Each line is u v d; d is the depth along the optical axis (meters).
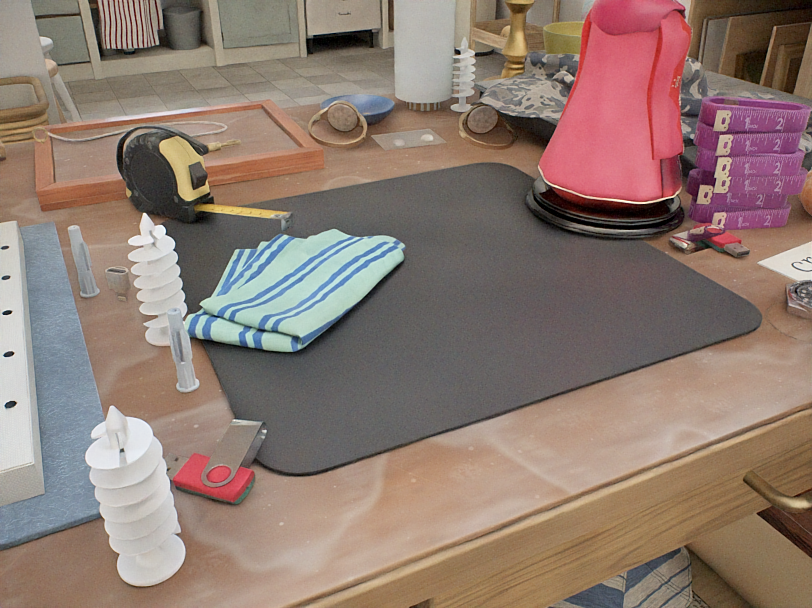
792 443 0.419
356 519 0.340
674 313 0.488
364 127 0.804
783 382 0.427
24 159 0.764
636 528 0.443
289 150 0.721
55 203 0.647
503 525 0.340
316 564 0.319
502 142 0.799
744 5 2.494
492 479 0.362
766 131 0.569
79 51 4.029
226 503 0.350
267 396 0.415
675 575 0.927
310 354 0.450
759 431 0.398
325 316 0.465
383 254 0.535
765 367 0.440
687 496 0.452
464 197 0.660
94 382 0.426
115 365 0.447
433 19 0.837
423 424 0.393
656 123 0.561
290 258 0.535
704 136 0.583
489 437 0.388
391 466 0.370
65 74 4.074
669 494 0.386
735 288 0.522
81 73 4.106
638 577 0.922
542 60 0.878
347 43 4.916
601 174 0.574
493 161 0.748
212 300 0.476
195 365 0.446
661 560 0.948
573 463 0.371
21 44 2.108
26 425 0.363
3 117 1.810
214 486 0.346
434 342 0.461
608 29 0.551
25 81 2.091
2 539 0.327
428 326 0.477
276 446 0.379
